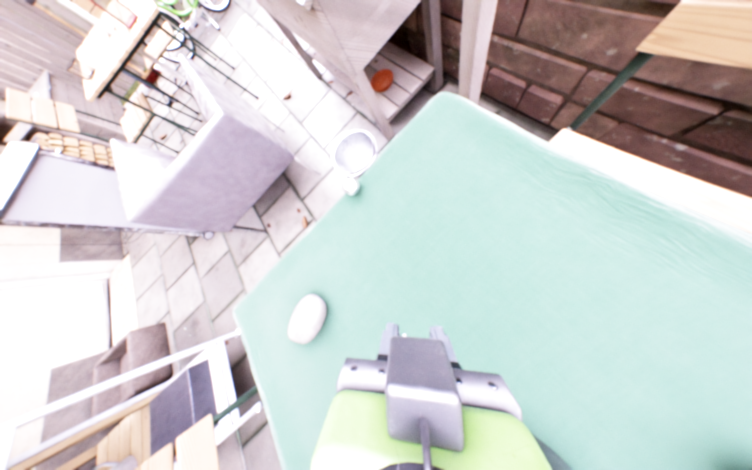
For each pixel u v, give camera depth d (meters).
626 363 0.291
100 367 1.683
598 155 0.584
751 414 0.258
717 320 0.273
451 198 0.419
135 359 1.564
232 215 1.259
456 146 0.439
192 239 1.953
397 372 0.096
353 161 1.385
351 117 1.542
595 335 0.306
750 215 0.479
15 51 2.611
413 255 0.423
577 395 0.301
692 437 0.267
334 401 0.107
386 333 0.167
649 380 0.283
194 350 1.168
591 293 0.315
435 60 1.110
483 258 0.375
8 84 2.724
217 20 2.750
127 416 1.392
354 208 0.501
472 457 0.083
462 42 0.650
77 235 2.210
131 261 2.245
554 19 0.708
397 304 0.414
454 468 0.080
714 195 0.500
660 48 0.413
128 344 1.601
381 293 0.431
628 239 0.314
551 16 0.708
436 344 0.113
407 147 0.481
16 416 1.432
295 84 1.887
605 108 0.782
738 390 0.263
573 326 0.315
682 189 0.517
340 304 0.461
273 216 1.626
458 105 0.454
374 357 0.409
